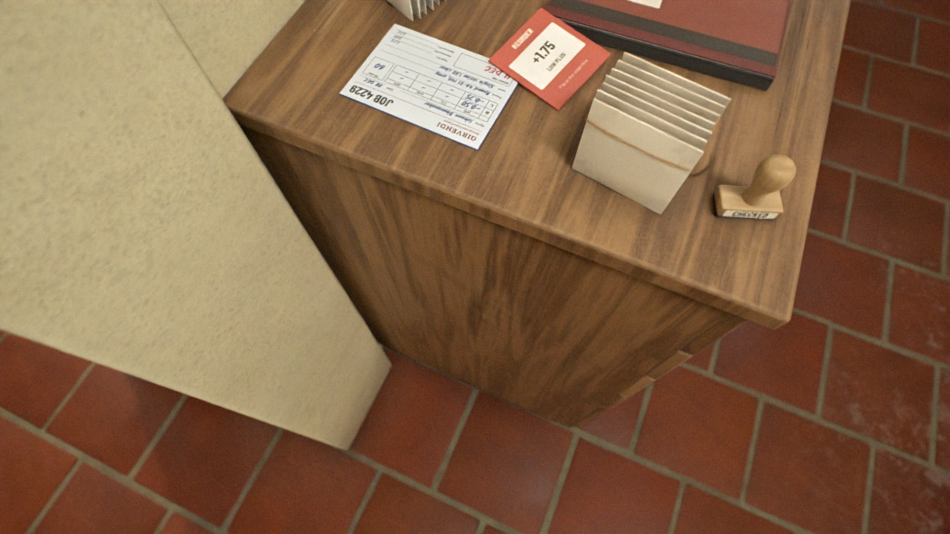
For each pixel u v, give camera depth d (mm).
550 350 721
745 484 1187
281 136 481
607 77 381
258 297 593
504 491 1179
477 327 774
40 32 284
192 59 385
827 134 1612
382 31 519
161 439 1226
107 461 1205
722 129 467
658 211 427
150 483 1185
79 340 384
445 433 1233
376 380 1211
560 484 1187
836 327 1347
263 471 1197
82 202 345
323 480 1188
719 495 1177
